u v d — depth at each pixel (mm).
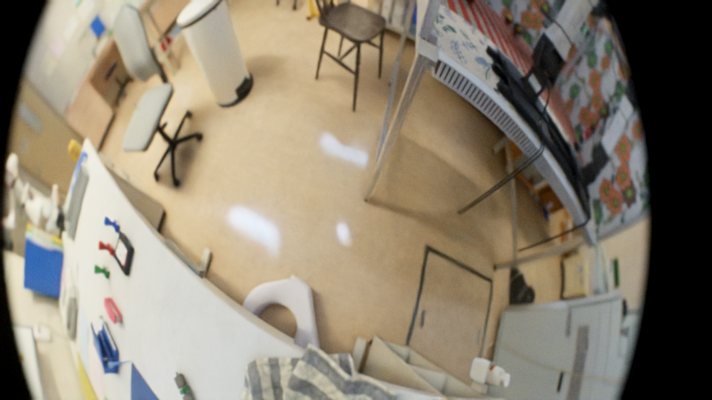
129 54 535
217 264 1001
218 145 1195
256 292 834
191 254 1011
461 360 848
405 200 1092
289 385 226
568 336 268
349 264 1007
